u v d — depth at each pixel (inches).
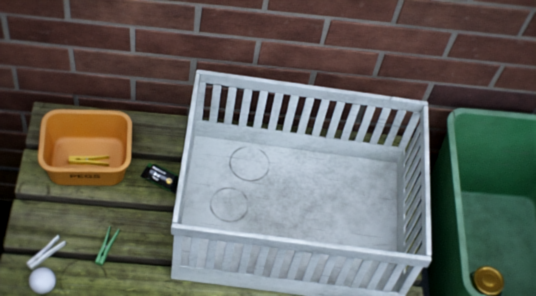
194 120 61.20
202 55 64.30
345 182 66.34
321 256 62.78
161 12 60.61
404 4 59.15
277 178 65.83
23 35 63.07
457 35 61.71
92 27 62.16
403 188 64.33
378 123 63.76
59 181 62.82
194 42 63.12
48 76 66.96
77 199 63.37
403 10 59.64
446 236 65.66
